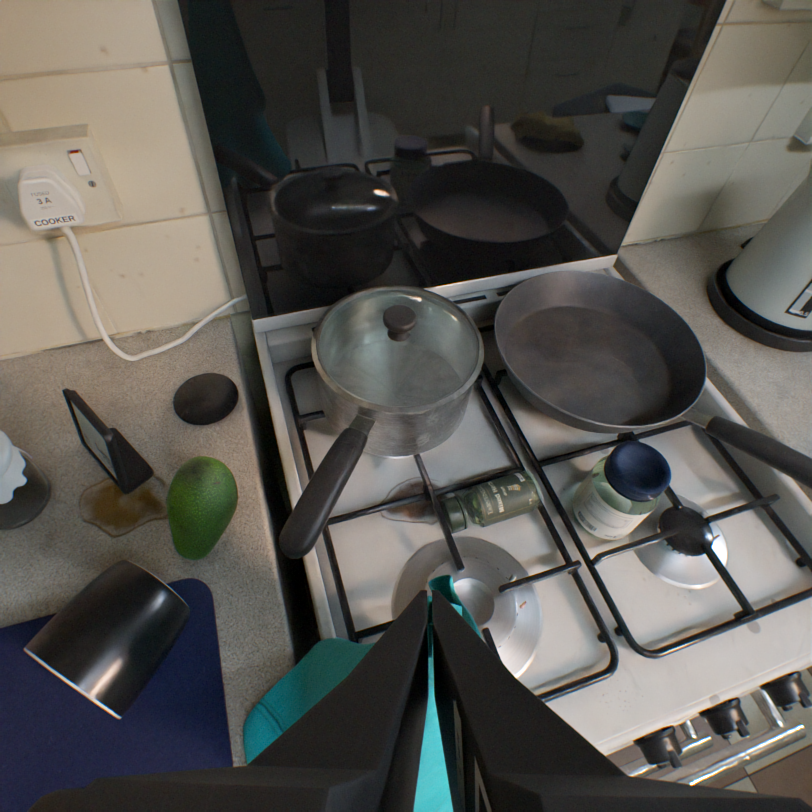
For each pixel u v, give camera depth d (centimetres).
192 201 55.3
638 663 48.9
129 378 62.2
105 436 46.7
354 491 58.7
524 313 70.5
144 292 62.3
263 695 42.9
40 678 42.5
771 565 55.3
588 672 48.3
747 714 122.0
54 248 54.6
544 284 70.2
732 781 113.9
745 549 56.3
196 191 54.6
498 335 63.8
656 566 54.5
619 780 5.4
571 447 63.4
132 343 65.6
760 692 58.7
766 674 49.1
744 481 59.9
